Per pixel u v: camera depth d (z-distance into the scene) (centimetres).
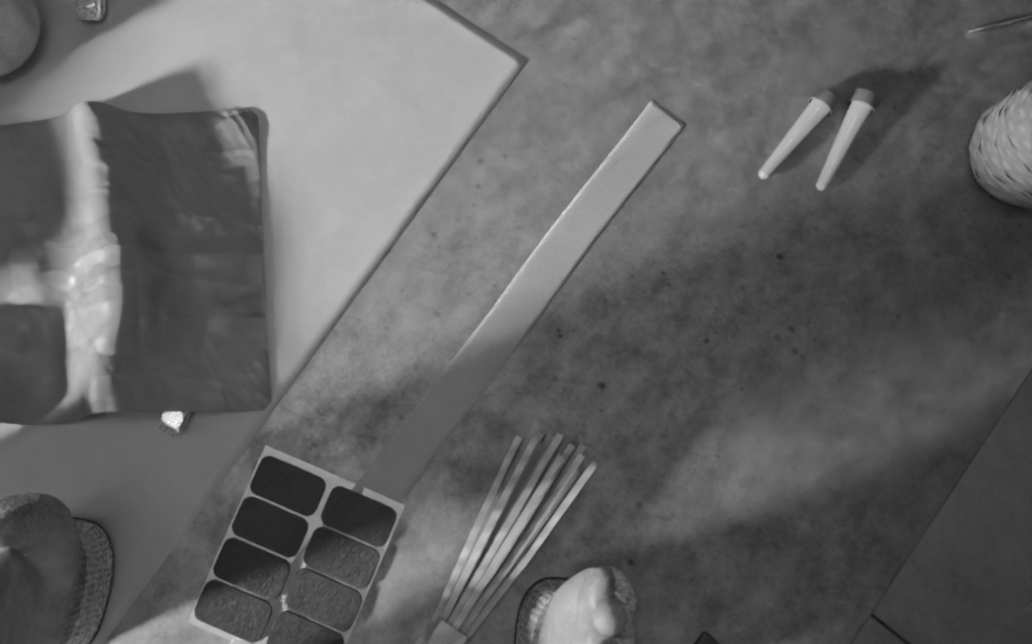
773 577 65.5
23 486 65.0
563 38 73.2
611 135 71.7
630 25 73.6
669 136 71.8
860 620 65.1
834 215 71.0
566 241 69.9
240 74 71.7
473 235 69.8
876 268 70.3
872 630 151.6
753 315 69.3
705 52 73.4
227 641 63.5
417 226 69.8
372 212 69.8
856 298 69.8
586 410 67.4
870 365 68.8
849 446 67.5
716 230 70.5
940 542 154.8
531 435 65.2
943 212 71.4
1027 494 156.9
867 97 71.0
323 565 64.3
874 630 151.6
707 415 67.7
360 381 67.3
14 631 50.8
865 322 69.4
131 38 72.0
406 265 69.1
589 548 65.5
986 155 68.9
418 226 69.8
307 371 67.3
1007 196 69.3
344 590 64.0
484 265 69.3
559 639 53.9
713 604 65.0
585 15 73.7
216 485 65.5
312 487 65.4
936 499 67.0
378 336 68.0
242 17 72.6
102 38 71.9
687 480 66.7
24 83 71.0
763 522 66.3
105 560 62.8
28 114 70.5
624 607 44.6
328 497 65.3
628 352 68.4
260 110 71.1
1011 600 153.3
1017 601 153.3
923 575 153.6
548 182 70.8
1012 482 157.2
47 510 51.6
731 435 67.4
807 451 67.4
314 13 72.9
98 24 72.1
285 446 66.2
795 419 67.8
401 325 68.2
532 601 62.7
